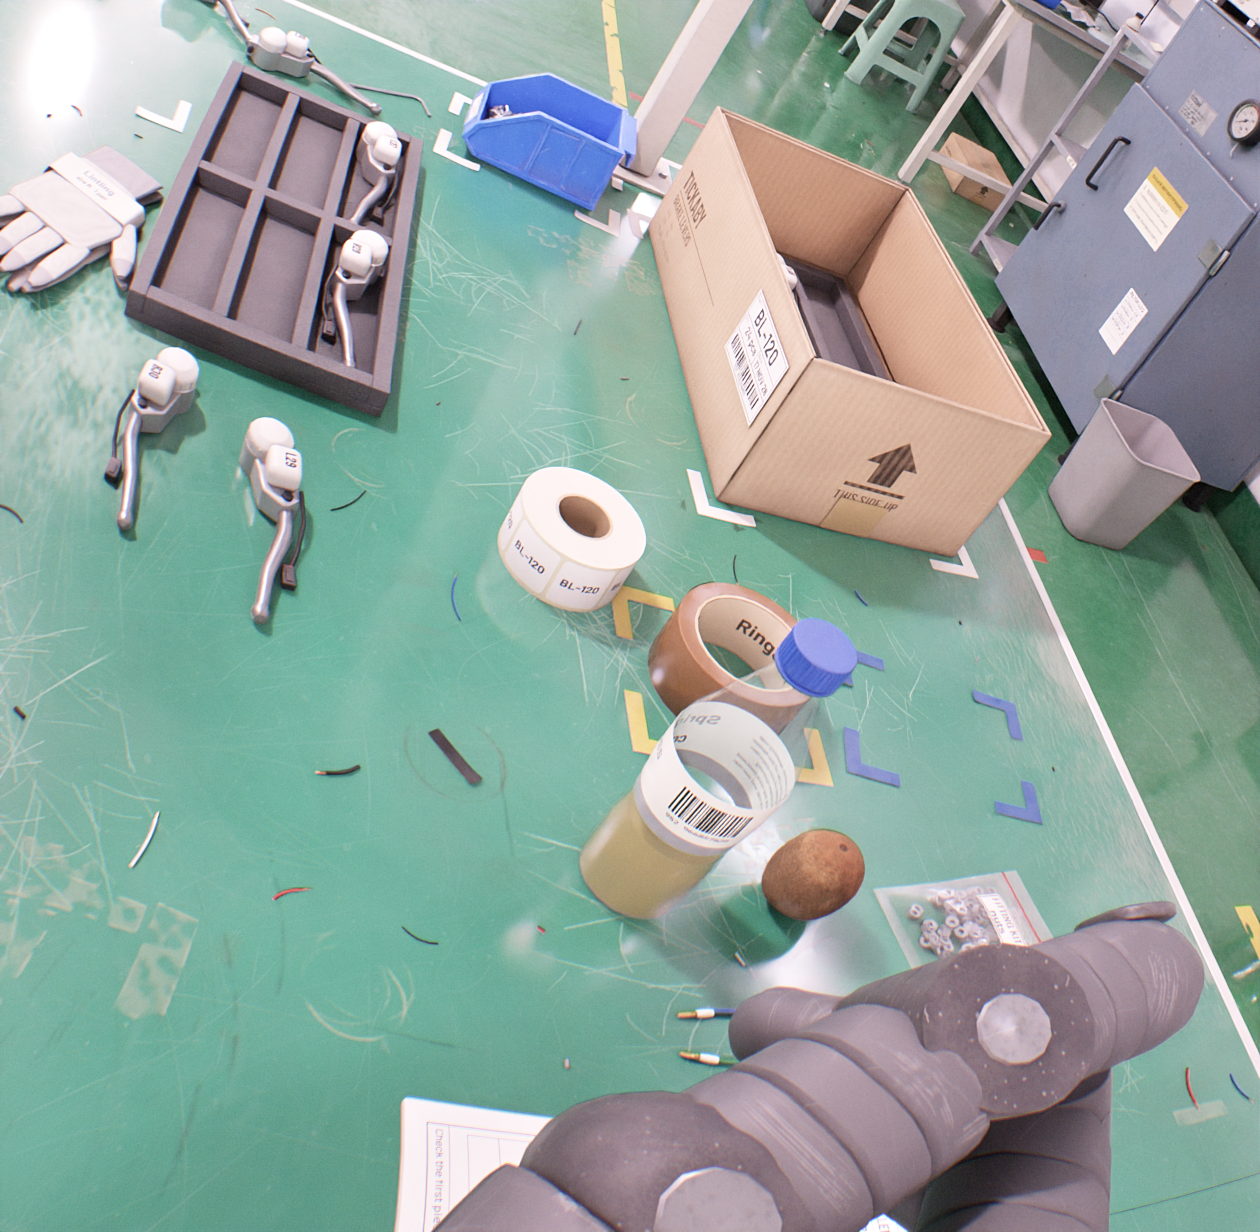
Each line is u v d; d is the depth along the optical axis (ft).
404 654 2.158
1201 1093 2.142
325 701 1.936
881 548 3.430
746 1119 0.301
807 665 1.731
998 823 2.702
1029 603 3.608
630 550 2.604
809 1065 0.330
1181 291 10.172
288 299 2.744
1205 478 11.308
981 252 14.213
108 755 1.503
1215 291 10.093
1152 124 11.277
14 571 1.635
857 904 2.260
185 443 2.198
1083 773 3.036
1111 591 9.482
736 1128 0.296
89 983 1.206
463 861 1.830
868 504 3.346
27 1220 1.035
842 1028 0.353
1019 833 2.707
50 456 1.895
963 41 19.598
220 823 1.558
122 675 1.652
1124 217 11.147
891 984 0.394
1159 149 11.067
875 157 14.843
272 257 2.825
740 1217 0.262
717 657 2.690
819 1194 0.284
